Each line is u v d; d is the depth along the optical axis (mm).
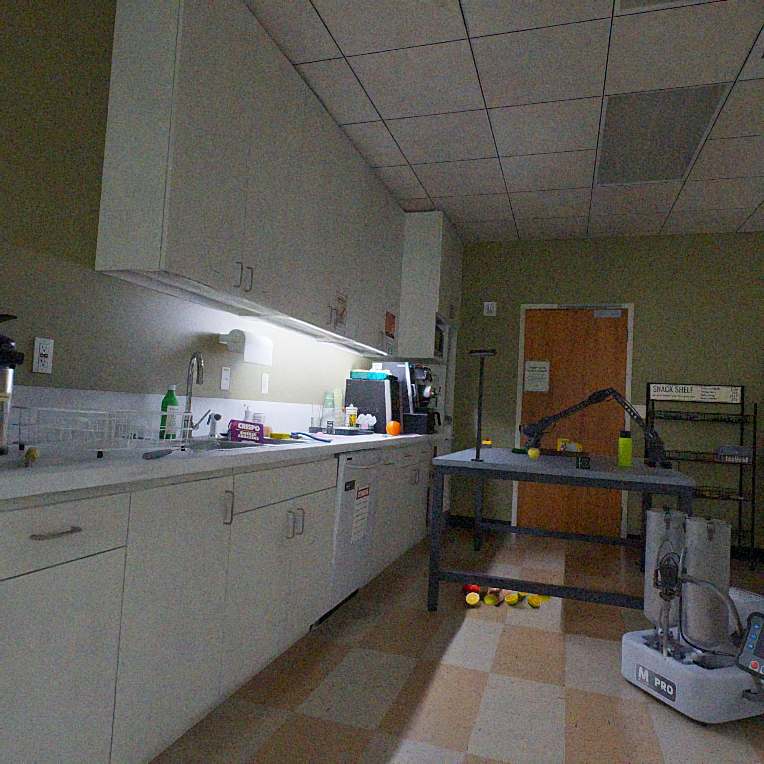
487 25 2487
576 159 3711
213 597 1794
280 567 2217
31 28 1800
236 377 2991
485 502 5418
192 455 1731
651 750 1882
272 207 2679
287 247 2835
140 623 1484
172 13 2041
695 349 4957
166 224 1990
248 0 2414
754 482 4429
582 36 2524
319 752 1772
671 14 2360
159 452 1583
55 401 1912
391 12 2438
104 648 1369
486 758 1788
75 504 1272
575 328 5272
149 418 2347
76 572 1281
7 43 1726
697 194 4160
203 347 2710
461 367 5573
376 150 3738
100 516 1342
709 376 4910
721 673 2071
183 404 2553
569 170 3879
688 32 2461
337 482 2743
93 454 1602
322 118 3170
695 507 4877
